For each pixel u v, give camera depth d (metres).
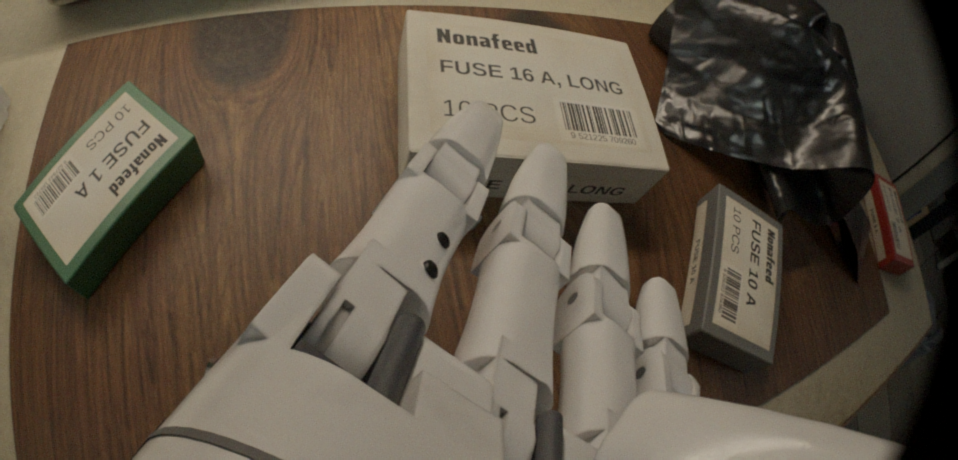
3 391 0.137
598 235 0.105
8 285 0.159
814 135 0.213
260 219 0.199
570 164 0.198
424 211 0.070
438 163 0.084
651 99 0.275
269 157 0.213
